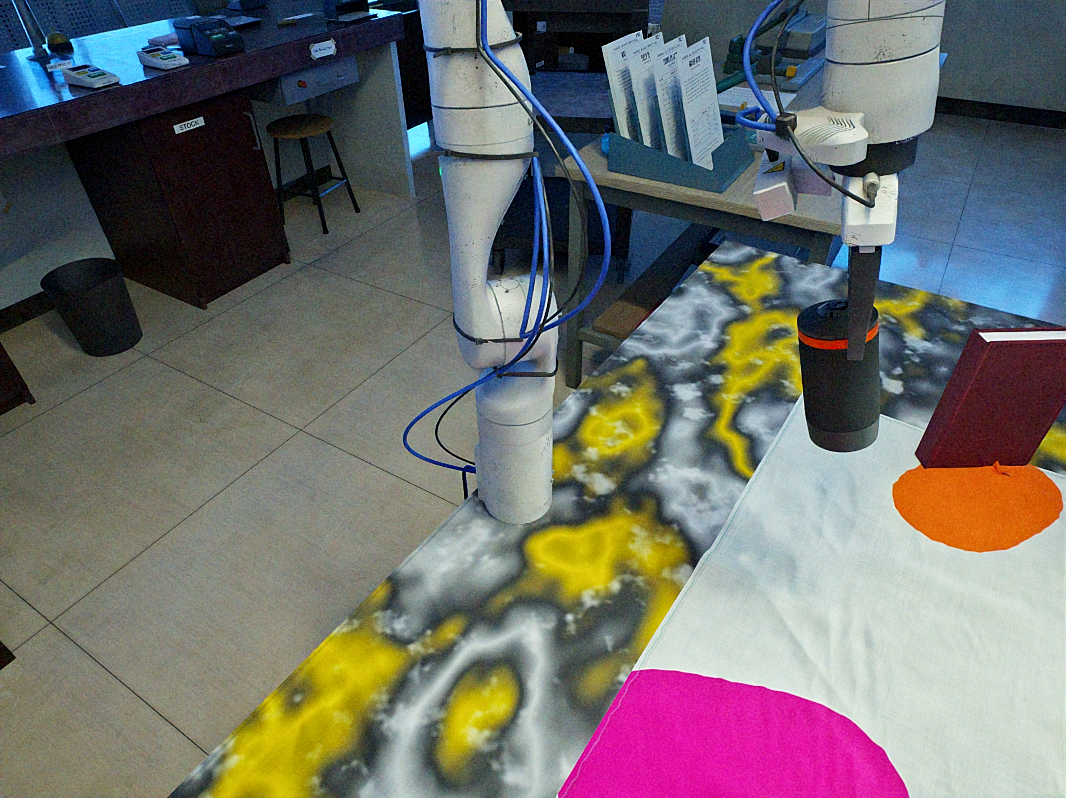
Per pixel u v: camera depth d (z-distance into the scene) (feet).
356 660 2.422
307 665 2.411
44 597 5.489
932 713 2.235
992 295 8.834
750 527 2.856
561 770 2.121
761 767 2.114
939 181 11.800
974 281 9.121
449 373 7.736
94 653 5.094
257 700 4.788
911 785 2.066
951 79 14.319
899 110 1.480
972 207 10.946
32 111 6.400
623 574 2.687
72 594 5.507
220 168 8.384
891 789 2.059
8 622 5.315
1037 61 13.431
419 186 12.059
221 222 8.637
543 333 2.316
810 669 2.362
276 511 6.161
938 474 3.074
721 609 2.553
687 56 5.222
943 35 13.992
